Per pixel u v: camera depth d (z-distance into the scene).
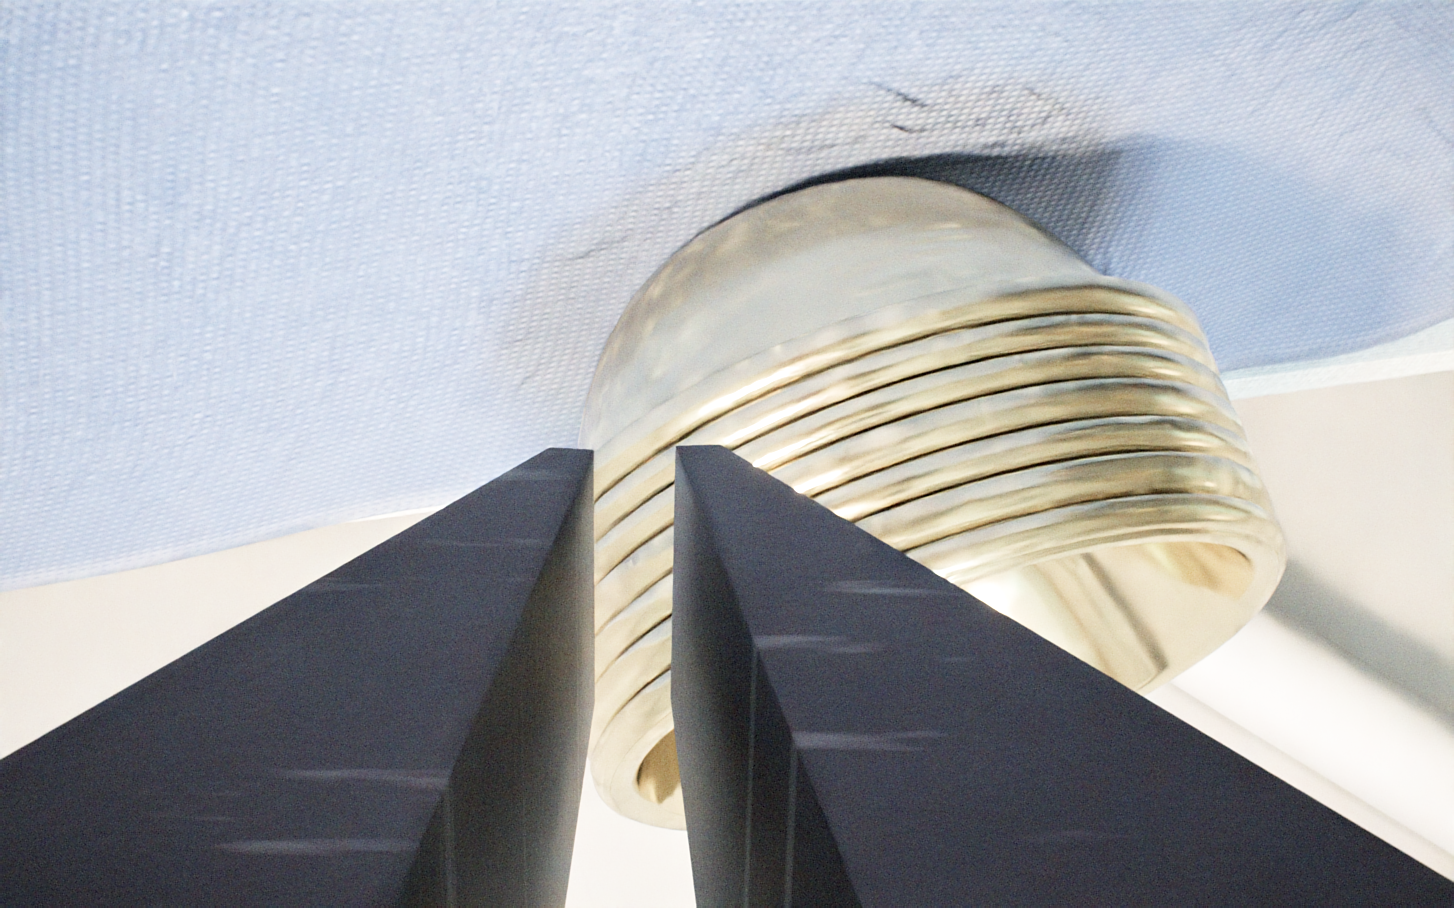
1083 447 0.254
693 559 0.094
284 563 0.362
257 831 0.067
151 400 0.282
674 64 0.256
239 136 0.243
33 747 0.072
